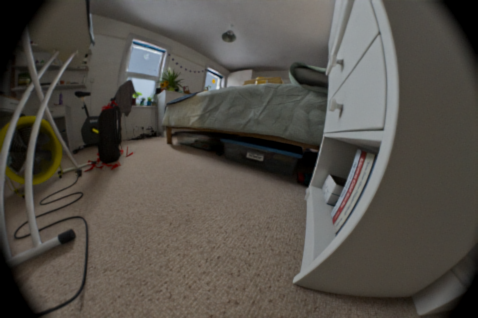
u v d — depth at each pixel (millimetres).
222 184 515
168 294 91
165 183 443
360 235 70
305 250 203
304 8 578
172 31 1132
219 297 112
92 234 100
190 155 894
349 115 138
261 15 931
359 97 97
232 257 200
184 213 307
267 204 405
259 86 552
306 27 966
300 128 478
